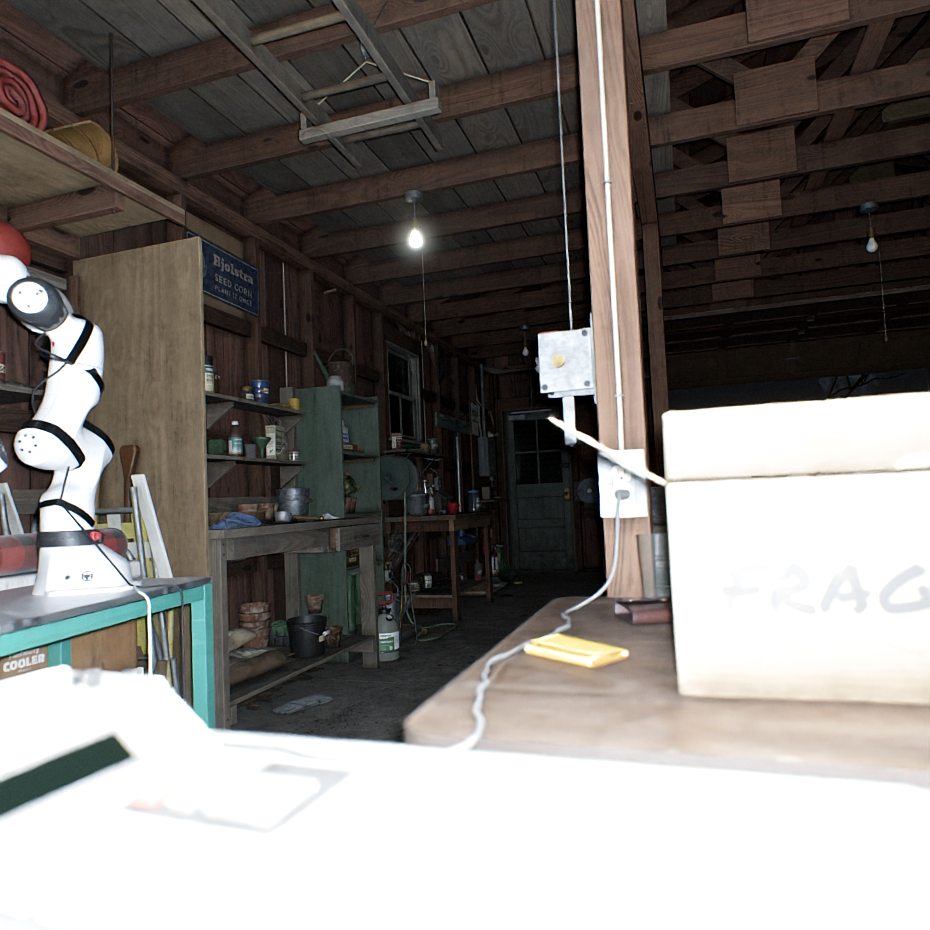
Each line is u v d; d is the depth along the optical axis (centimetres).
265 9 244.6
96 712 41.6
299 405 399.7
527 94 281.7
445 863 33.6
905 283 609.1
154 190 332.1
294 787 36.6
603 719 57.6
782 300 640.6
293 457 395.6
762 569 62.0
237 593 374.9
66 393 152.8
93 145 238.2
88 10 241.4
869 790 42.2
